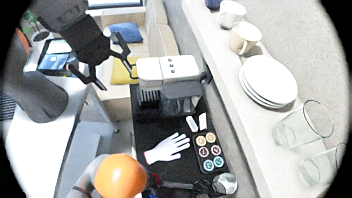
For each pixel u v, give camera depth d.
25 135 0.676
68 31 0.262
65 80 0.863
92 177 0.398
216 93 0.824
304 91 0.359
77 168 1.166
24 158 0.623
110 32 1.750
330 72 0.287
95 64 0.338
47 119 0.713
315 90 0.329
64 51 1.594
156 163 0.736
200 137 0.794
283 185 0.261
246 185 0.651
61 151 0.673
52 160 0.646
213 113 0.891
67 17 0.242
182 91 0.696
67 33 0.264
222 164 0.739
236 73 0.385
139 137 0.787
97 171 0.389
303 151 0.300
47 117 0.707
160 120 0.848
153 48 1.548
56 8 0.222
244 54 0.427
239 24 0.403
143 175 0.430
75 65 0.319
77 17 0.262
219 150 0.772
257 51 0.443
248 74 0.338
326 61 0.292
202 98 0.957
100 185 0.356
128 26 1.754
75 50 0.295
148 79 0.672
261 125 0.319
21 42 0.481
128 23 1.791
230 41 0.406
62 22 0.244
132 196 0.378
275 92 0.333
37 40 1.699
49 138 0.692
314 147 0.308
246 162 0.638
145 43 1.818
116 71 1.417
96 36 0.295
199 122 0.872
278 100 0.309
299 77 0.367
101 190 0.352
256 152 0.288
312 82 0.334
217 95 0.816
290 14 0.356
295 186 0.262
